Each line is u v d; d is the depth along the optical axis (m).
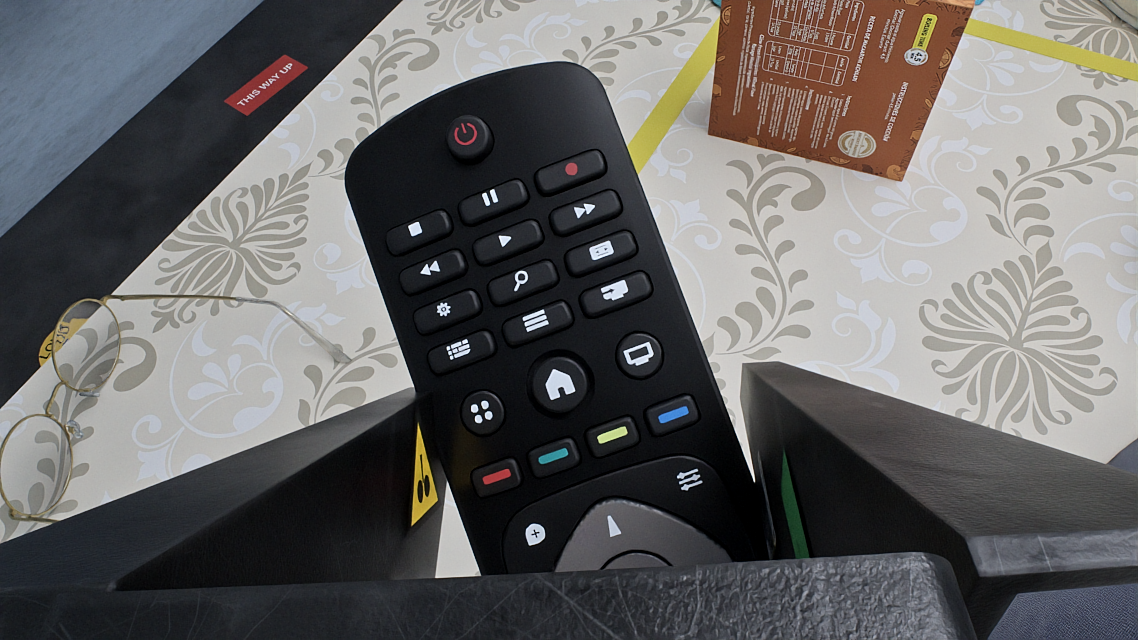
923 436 0.075
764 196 0.505
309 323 0.479
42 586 0.052
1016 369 0.429
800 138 0.506
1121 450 0.392
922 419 0.083
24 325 0.889
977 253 0.471
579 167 0.133
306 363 0.464
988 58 0.556
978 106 0.532
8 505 0.391
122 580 0.053
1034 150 0.509
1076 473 0.059
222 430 0.445
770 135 0.514
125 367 0.472
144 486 0.431
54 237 0.955
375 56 0.603
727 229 0.493
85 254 0.937
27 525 0.423
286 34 1.125
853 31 0.430
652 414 0.132
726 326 0.457
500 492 0.138
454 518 0.409
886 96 0.455
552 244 0.135
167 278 0.505
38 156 1.051
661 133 0.539
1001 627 0.285
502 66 0.587
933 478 0.061
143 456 0.440
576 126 0.135
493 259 0.135
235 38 1.129
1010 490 0.056
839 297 0.462
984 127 0.522
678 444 0.132
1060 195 0.489
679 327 0.133
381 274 0.139
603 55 0.585
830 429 0.081
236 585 0.067
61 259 0.936
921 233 0.481
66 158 1.087
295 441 0.100
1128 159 0.500
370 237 0.139
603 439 0.132
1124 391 0.418
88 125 1.097
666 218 0.501
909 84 0.443
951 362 0.435
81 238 0.951
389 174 0.139
